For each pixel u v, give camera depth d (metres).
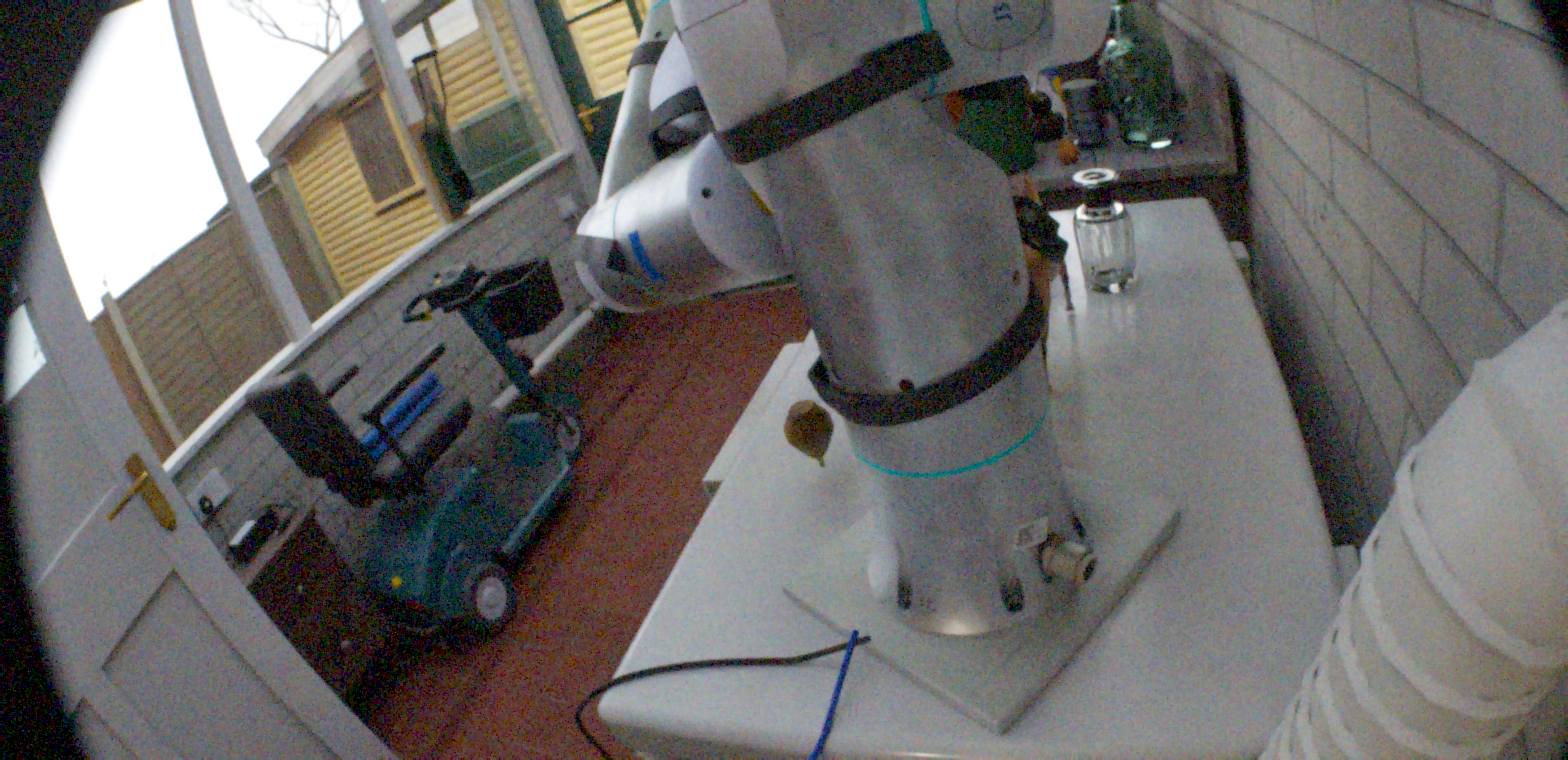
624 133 0.530
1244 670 0.384
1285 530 0.456
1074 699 0.415
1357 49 0.403
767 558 0.607
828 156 0.324
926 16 0.294
